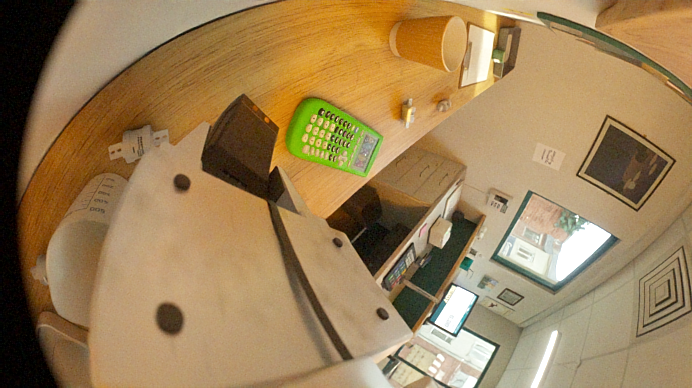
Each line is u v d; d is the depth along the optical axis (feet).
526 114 3.978
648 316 2.465
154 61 0.235
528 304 8.406
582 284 5.769
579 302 6.011
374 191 6.004
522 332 9.819
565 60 2.748
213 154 0.311
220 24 0.356
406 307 5.430
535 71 3.259
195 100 0.429
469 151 5.529
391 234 4.479
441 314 4.464
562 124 3.602
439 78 1.675
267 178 0.439
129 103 0.220
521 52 3.162
